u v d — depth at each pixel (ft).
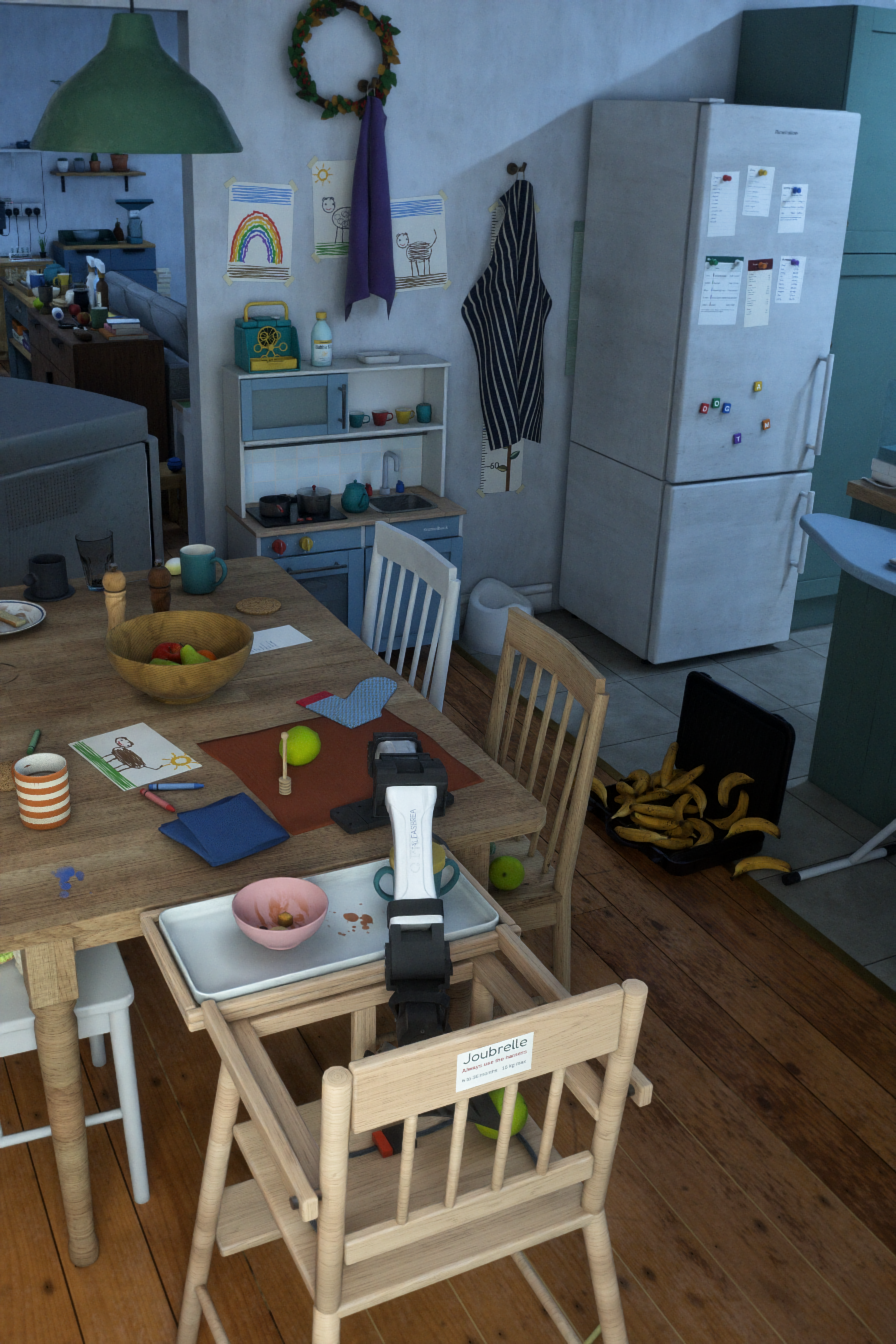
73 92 6.466
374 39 12.940
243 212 13.014
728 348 13.559
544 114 14.054
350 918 5.938
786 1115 8.331
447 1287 7.013
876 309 14.719
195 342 13.407
